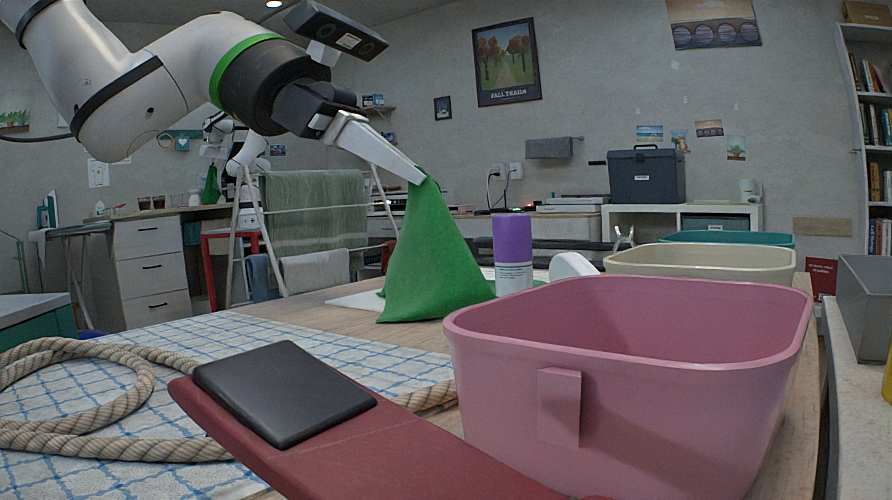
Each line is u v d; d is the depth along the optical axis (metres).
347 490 0.060
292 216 1.706
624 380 0.119
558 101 2.942
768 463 0.137
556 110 2.962
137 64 0.407
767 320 0.186
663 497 0.117
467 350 0.151
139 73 0.405
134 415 0.196
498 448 0.152
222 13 0.455
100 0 2.110
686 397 0.109
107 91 0.389
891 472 0.126
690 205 2.239
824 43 1.927
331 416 0.073
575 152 2.948
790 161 2.227
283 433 0.066
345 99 0.437
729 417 0.106
